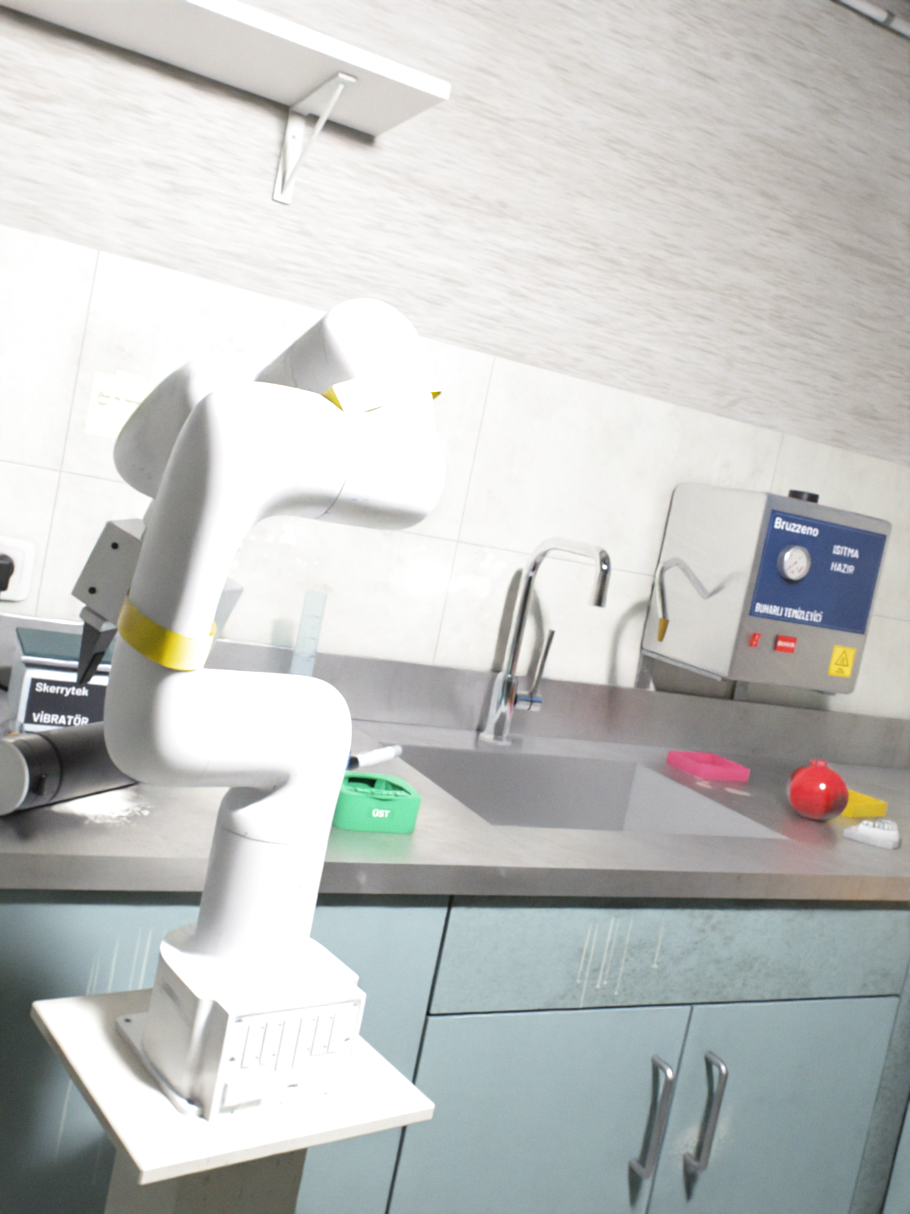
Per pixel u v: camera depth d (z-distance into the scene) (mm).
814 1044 1456
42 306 1487
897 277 2133
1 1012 991
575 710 1940
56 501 1532
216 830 802
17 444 1500
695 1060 1367
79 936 1011
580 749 1871
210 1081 742
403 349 761
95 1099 742
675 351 1938
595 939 1271
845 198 2050
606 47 1791
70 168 1477
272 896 784
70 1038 807
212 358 835
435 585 1805
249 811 783
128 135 1501
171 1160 692
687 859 1341
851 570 1852
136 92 1498
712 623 1819
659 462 1959
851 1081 1498
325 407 705
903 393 2186
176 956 800
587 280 1841
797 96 1968
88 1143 1045
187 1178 769
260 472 674
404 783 1275
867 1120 1525
